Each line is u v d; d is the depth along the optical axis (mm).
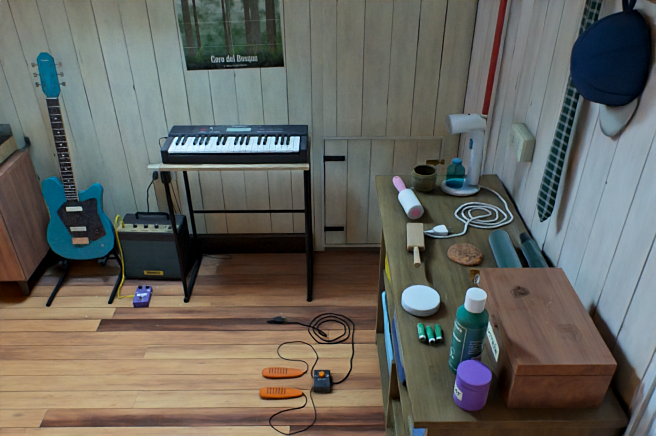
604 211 1248
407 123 2558
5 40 2345
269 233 2879
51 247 2644
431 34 2341
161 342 2395
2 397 2154
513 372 1095
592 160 1303
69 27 2320
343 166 2677
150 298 2619
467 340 1143
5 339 2413
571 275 1419
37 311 2561
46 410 2103
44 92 2372
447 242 1625
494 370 1220
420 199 1828
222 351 2351
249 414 2085
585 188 1339
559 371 1080
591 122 1306
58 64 2339
